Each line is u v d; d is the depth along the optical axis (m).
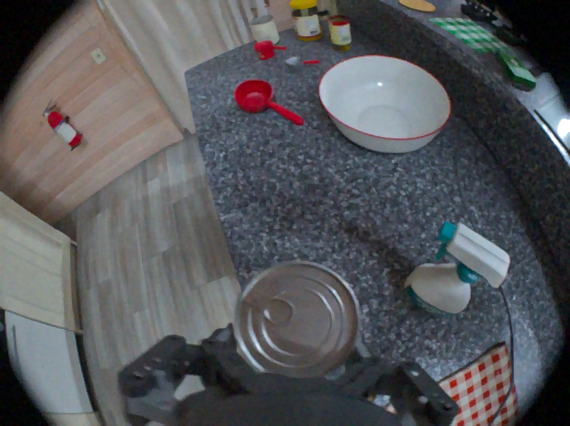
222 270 1.512
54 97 1.170
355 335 0.159
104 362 1.411
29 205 1.709
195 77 0.813
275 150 0.601
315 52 0.739
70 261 1.750
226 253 1.549
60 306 1.386
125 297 1.573
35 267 1.263
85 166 1.778
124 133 1.734
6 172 1.304
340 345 0.160
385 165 0.531
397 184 0.509
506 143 0.424
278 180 0.567
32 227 1.344
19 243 1.166
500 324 0.356
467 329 0.374
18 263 1.102
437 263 0.434
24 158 1.350
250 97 0.673
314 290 0.174
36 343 1.016
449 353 0.366
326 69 0.691
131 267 1.652
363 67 0.559
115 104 1.500
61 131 1.309
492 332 0.356
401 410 0.107
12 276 1.015
